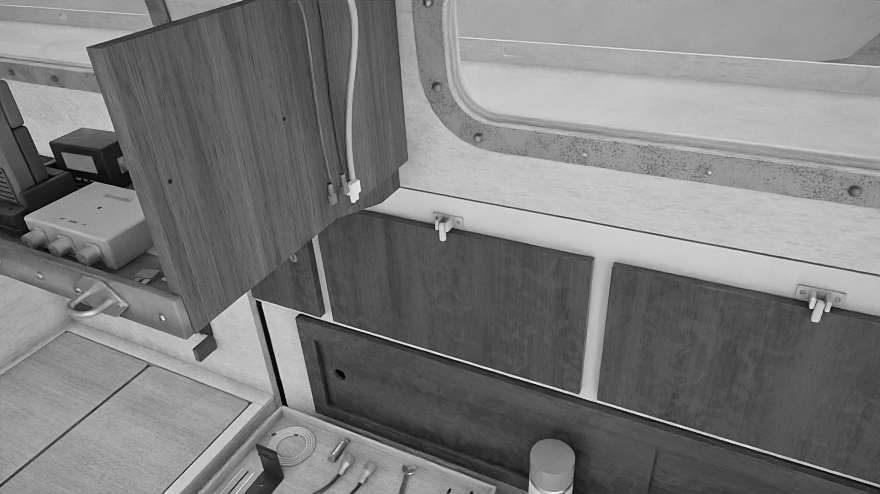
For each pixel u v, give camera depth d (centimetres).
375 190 81.1
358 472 113.8
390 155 76.8
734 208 68.0
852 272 66.3
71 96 111.2
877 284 65.8
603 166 71.7
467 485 110.0
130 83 42.8
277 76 55.8
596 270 80.7
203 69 48.2
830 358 70.7
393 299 98.6
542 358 90.6
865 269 65.6
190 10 86.4
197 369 140.6
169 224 48.3
